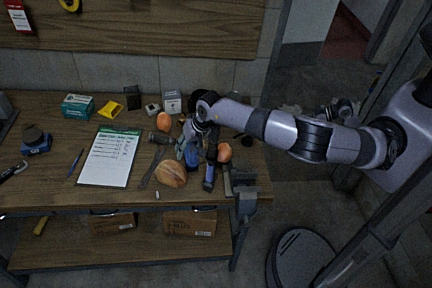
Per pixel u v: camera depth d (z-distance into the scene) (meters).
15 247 1.485
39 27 1.116
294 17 3.099
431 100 0.757
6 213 1.013
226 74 1.395
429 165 0.800
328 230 2.055
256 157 1.219
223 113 0.667
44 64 1.244
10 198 0.950
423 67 1.510
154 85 1.391
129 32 1.173
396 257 1.842
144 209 1.141
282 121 0.580
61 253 1.478
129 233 1.597
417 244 1.676
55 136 1.156
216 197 1.057
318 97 3.188
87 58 1.249
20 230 1.547
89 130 1.202
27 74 1.268
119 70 1.309
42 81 1.302
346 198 2.273
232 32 1.227
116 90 1.385
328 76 3.527
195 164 1.092
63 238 1.531
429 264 1.594
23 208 0.946
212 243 1.620
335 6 3.185
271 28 1.252
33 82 1.300
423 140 0.714
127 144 1.169
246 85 1.457
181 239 1.612
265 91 1.500
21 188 0.980
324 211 2.162
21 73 1.261
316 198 2.235
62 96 1.325
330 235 2.030
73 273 1.647
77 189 1.005
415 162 0.753
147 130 1.245
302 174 2.385
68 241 1.524
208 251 1.585
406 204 0.889
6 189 0.971
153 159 1.140
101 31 1.156
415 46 1.510
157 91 1.418
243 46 1.281
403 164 0.780
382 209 1.003
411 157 0.754
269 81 1.456
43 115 1.227
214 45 1.260
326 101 3.155
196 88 1.433
